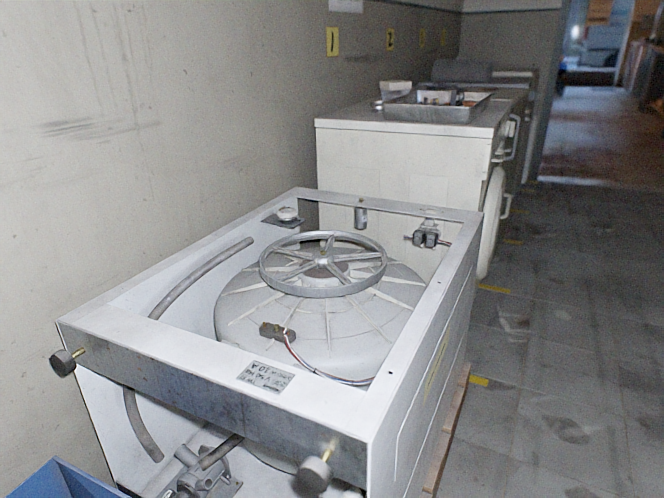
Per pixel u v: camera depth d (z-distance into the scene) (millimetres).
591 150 4387
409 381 655
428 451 994
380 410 558
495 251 2231
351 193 1460
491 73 2485
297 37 1388
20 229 744
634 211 2883
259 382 608
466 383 1370
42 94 737
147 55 907
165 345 687
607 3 8897
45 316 811
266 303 955
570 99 7746
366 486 551
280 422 579
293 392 590
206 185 1135
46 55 732
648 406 1386
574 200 3097
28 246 761
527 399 1424
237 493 1016
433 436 1027
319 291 870
